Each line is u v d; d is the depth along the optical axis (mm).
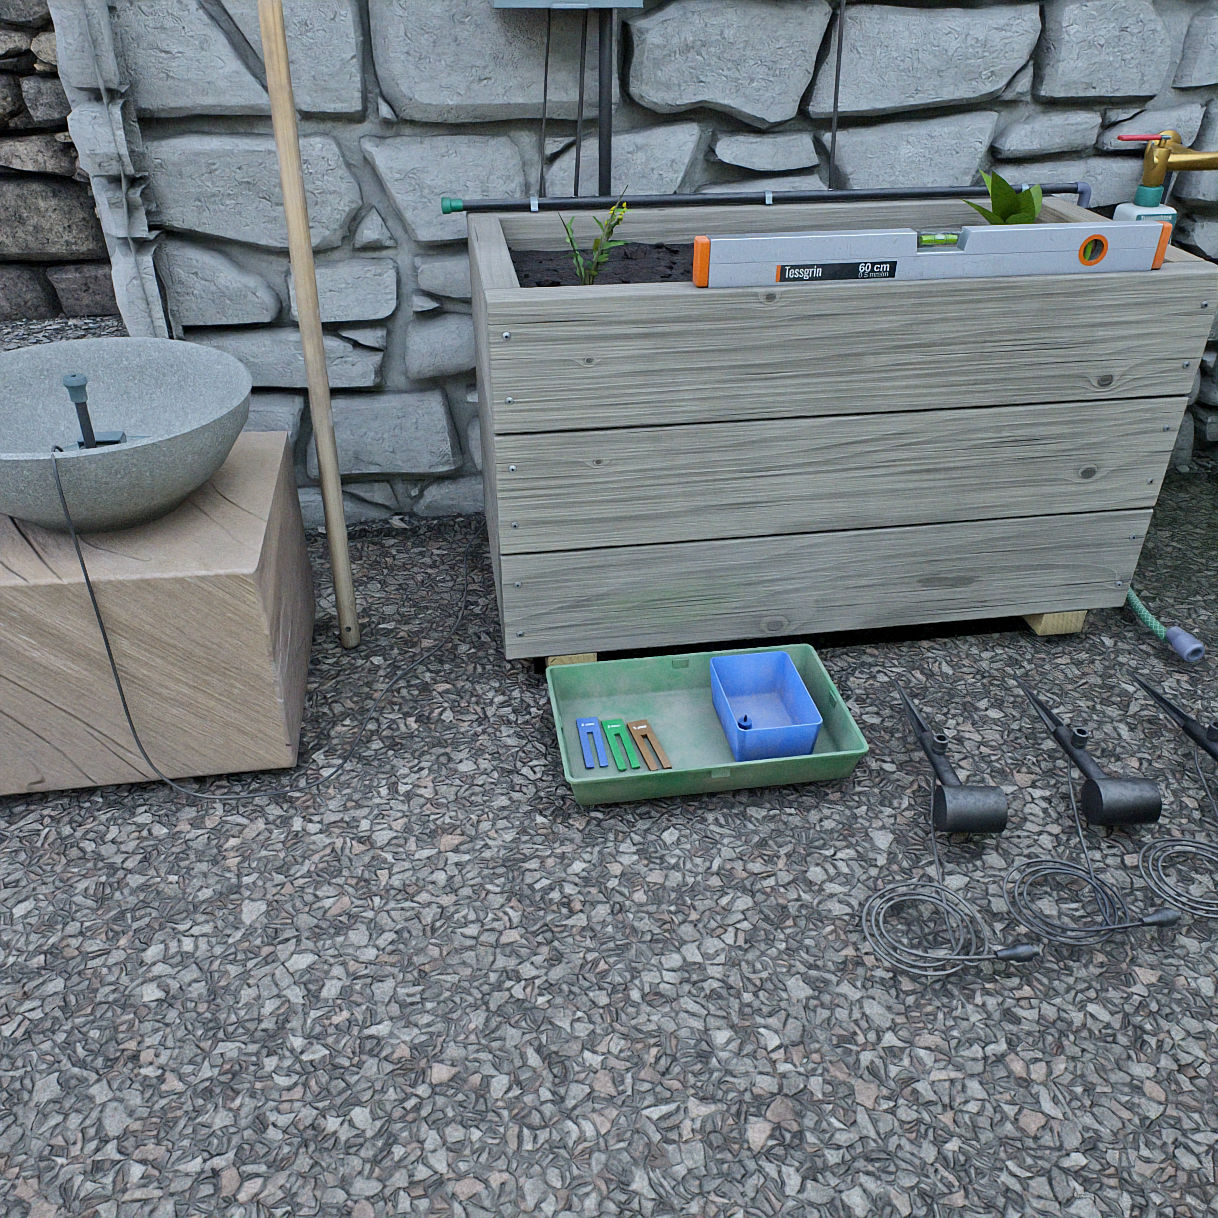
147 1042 1057
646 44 1583
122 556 1224
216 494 1362
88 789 1363
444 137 1636
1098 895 1189
